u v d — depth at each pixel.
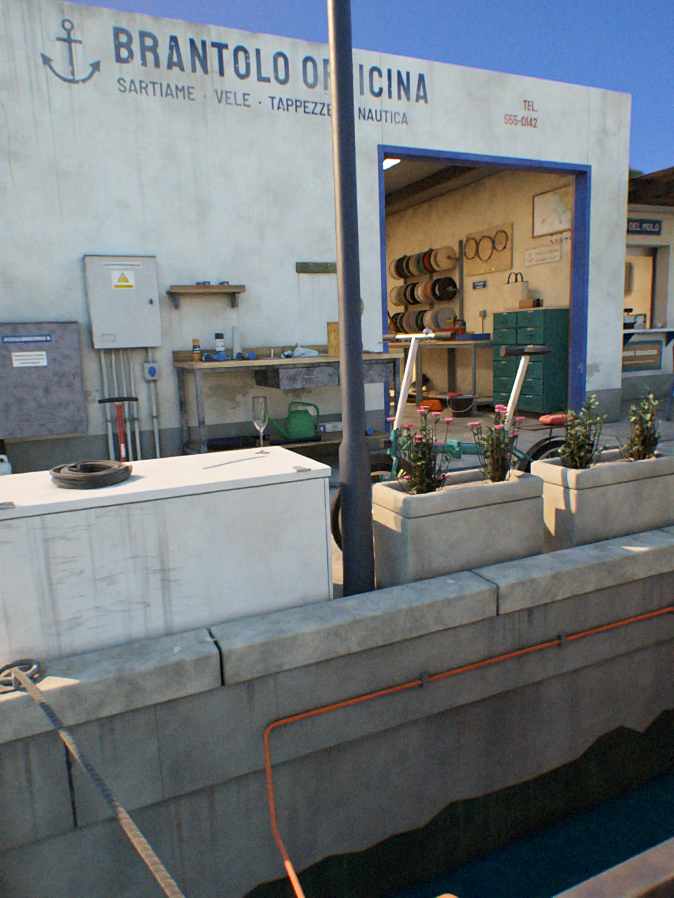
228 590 2.046
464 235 8.738
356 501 2.227
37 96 4.260
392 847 2.230
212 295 4.912
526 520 2.489
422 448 2.437
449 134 5.565
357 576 2.271
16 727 1.630
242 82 4.790
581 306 6.476
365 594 2.184
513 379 7.585
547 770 2.504
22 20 4.168
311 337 5.292
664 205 7.910
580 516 2.605
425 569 2.322
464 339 8.110
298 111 4.994
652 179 6.728
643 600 2.571
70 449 4.639
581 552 2.514
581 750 2.569
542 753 2.479
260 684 1.915
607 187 6.371
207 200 4.801
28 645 1.819
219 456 2.421
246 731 1.917
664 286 8.967
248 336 5.072
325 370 4.678
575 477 2.579
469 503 2.364
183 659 1.792
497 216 8.089
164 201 4.677
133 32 4.444
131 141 4.532
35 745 1.670
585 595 2.431
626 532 2.729
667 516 2.822
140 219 4.626
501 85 5.713
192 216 4.772
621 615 2.529
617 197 6.442
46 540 1.800
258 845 2.011
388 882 2.242
